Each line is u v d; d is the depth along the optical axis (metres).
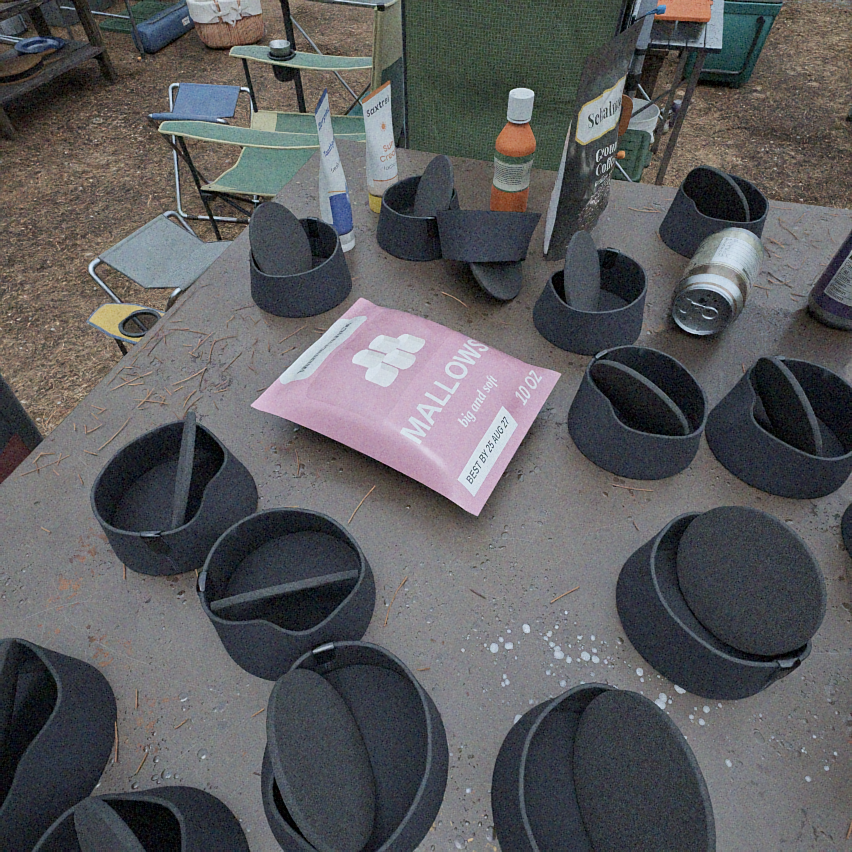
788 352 0.584
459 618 0.411
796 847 0.332
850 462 0.453
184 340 0.598
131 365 0.574
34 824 0.321
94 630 0.408
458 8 0.798
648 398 0.450
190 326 0.612
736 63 3.266
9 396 0.723
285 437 0.516
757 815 0.340
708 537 0.398
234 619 0.409
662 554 0.439
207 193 1.892
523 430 0.475
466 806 0.342
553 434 0.518
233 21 3.676
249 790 0.347
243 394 0.550
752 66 3.258
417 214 0.716
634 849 0.297
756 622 0.370
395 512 0.467
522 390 0.490
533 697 0.378
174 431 0.469
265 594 0.330
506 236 0.579
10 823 0.308
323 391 0.471
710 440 0.507
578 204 0.631
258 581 0.427
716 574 0.393
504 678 0.385
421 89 0.898
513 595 0.422
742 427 0.474
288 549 0.443
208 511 0.420
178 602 0.420
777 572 0.360
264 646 0.372
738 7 3.090
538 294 0.645
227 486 0.440
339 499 0.475
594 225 0.678
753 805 0.343
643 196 0.776
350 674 0.385
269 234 0.602
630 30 0.562
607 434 0.476
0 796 0.346
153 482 0.480
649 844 0.290
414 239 0.666
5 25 3.804
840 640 0.403
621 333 0.570
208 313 0.626
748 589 0.375
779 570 0.359
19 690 0.381
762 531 0.367
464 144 0.934
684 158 2.858
